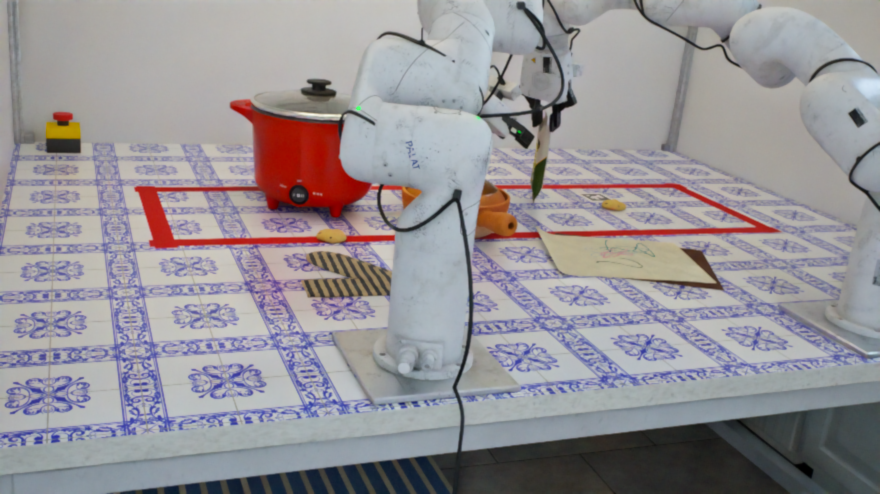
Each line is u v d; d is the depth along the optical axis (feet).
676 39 8.289
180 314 4.046
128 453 3.101
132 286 4.293
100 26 6.557
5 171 5.618
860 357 4.328
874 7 6.443
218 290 4.347
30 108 6.573
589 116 8.234
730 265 5.476
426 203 3.459
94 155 6.461
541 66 5.904
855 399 4.377
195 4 6.735
